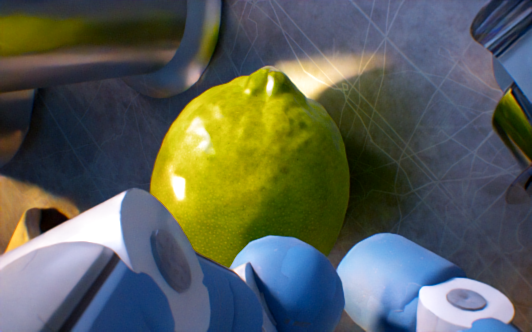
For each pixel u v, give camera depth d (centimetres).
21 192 31.8
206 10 19.5
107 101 25.0
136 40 18.6
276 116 14.5
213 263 7.9
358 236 18.3
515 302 15.6
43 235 6.0
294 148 14.2
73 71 17.8
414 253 11.3
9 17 15.0
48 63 16.7
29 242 6.1
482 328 9.3
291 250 9.4
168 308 5.4
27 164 30.7
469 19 14.6
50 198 30.0
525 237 15.0
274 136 14.2
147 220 6.1
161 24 19.0
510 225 15.2
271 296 9.0
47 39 16.1
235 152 14.1
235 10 19.3
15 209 32.8
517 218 15.0
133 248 5.5
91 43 17.3
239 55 19.7
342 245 18.8
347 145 17.8
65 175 28.5
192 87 21.5
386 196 17.4
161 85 21.7
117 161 25.5
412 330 10.4
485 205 15.5
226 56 20.1
